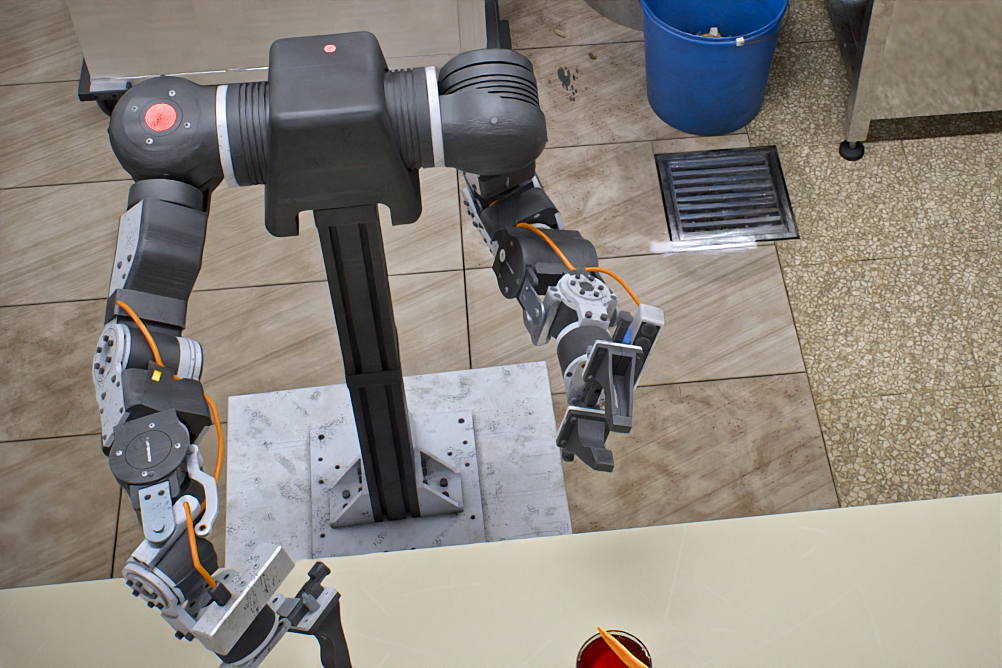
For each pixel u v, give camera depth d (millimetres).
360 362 1719
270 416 2079
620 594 1531
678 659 1485
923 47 2862
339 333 1660
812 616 1516
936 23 2820
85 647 1489
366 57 1428
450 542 1942
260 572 1189
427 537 1946
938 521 1588
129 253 1380
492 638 1498
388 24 2945
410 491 1918
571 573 1546
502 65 1451
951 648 1495
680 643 1496
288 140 1390
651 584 1538
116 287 1385
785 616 1516
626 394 1379
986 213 2969
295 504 1988
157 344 1350
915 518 1591
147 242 1371
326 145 1402
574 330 1462
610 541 1570
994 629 1508
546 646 1493
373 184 1449
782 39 3301
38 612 1514
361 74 1412
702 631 1505
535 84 1479
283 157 1405
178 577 1188
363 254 1581
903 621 1513
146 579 1181
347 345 1677
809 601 1527
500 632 1503
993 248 2909
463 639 1497
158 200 1387
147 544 1187
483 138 1426
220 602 1170
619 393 1377
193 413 1302
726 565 1553
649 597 1529
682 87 3006
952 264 2882
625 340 1491
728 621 1512
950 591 1535
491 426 2071
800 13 3358
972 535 1578
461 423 2074
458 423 2062
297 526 1967
